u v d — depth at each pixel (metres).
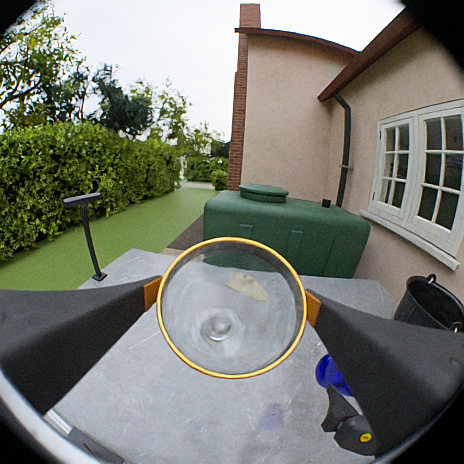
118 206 4.624
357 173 1.205
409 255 0.578
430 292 0.261
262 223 0.935
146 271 0.777
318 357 0.368
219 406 0.254
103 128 3.507
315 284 0.735
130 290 0.064
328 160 1.825
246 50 2.729
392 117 0.617
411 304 0.237
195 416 0.224
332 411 0.081
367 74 0.691
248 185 1.094
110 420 0.161
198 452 0.134
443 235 0.339
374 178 0.963
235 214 0.947
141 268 0.795
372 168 0.973
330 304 0.060
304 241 0.922
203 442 0.160
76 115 4.242
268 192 0.994
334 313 0.053
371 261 0.952
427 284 0.278
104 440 0.105
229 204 0.953
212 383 0.316
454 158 0.446
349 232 0.844
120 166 4.488
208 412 0.237
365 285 0.687
